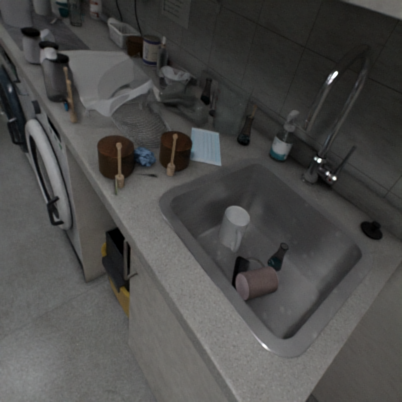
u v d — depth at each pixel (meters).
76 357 1.216
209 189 0.757
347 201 0.809
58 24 1.341
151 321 0.833
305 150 0.874
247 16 0.920
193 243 0.583
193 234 0.839
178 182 0.713
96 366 1.207
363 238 0.709
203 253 0.570
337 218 0.744
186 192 0.692
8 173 1.877
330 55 0.754
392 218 0.733
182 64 1.255
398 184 0.717
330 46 0.748
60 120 0.797
